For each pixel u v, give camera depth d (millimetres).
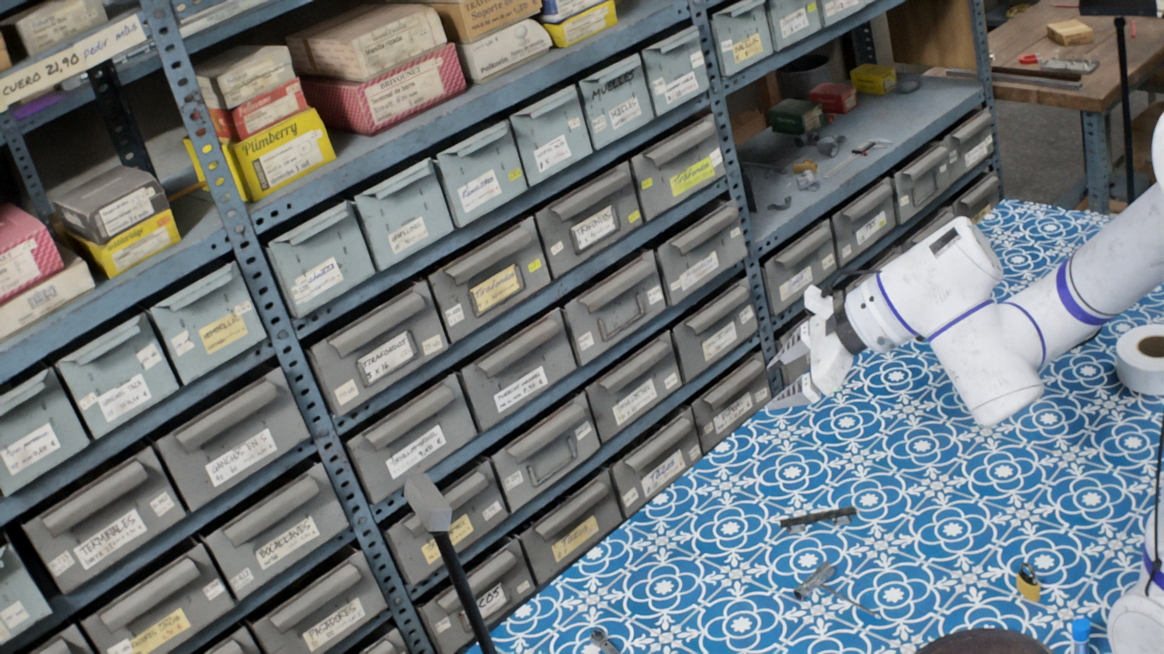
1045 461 1865
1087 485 1785
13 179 2907
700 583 1827
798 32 2260
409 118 1791
